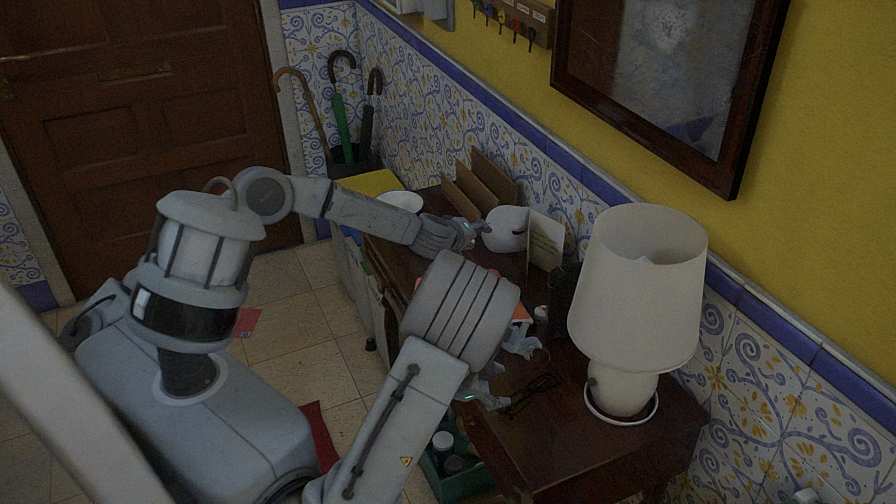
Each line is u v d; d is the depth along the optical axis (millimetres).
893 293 840
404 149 2512
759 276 1041
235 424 846
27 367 515
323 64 2691
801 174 919
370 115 2658
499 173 1719
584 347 1099
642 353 1043
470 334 641
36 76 2301
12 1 2161
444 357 658
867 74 796
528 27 1449
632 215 1120
